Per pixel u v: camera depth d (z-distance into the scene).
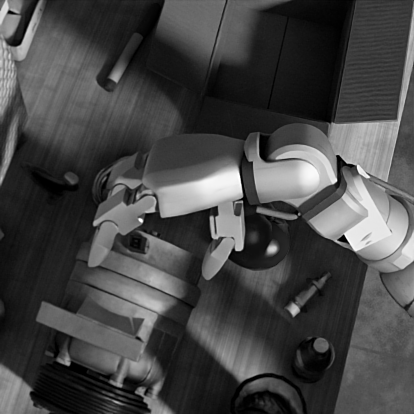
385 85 1.069
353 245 0.816
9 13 1.159
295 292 1.082
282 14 1.241
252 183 0.770
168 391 1.002
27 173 1.081
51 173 1.089
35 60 1.151
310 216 0.788
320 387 1.037
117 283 0.894
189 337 1.034
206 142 0.798
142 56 1.182
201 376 1.017
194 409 0.999
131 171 0.814
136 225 0.777
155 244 0.914
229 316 1.054
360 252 0.836
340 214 0.789
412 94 2.291
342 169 0.802
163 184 0.756
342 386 1.941
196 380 1.014
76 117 1.128
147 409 0.912
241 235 0.815
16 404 0.961
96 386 0.874
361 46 1.108
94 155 1.110
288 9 1.229
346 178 0.795
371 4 1.136
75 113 1.130
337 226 0.796
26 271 1.030
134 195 0.774
